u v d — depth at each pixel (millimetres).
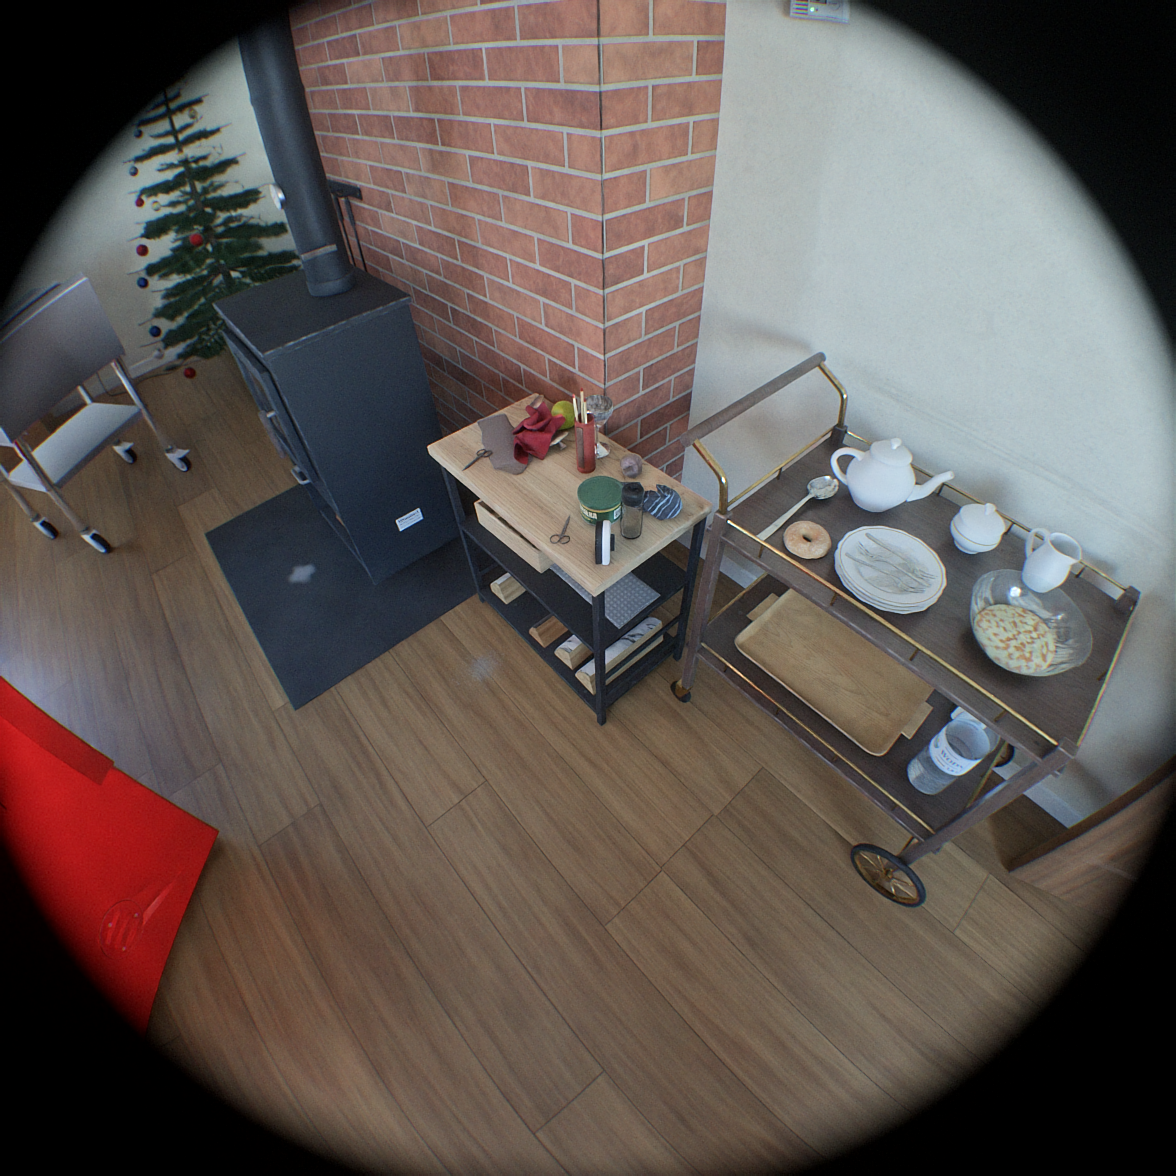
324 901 1275
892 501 1024
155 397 2967
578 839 1361
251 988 1139
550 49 887
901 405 1127
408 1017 1111
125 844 1019
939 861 1265
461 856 1343
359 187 1731
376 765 1507
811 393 1286
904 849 1205
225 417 2749
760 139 1036
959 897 1205
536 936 1219
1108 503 888
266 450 2523
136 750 1544
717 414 1015
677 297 1314
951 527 1000
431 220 1510
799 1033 1058
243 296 1522
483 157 1193
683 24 882
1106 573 947
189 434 2669
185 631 1839
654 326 1319
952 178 819
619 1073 1032
